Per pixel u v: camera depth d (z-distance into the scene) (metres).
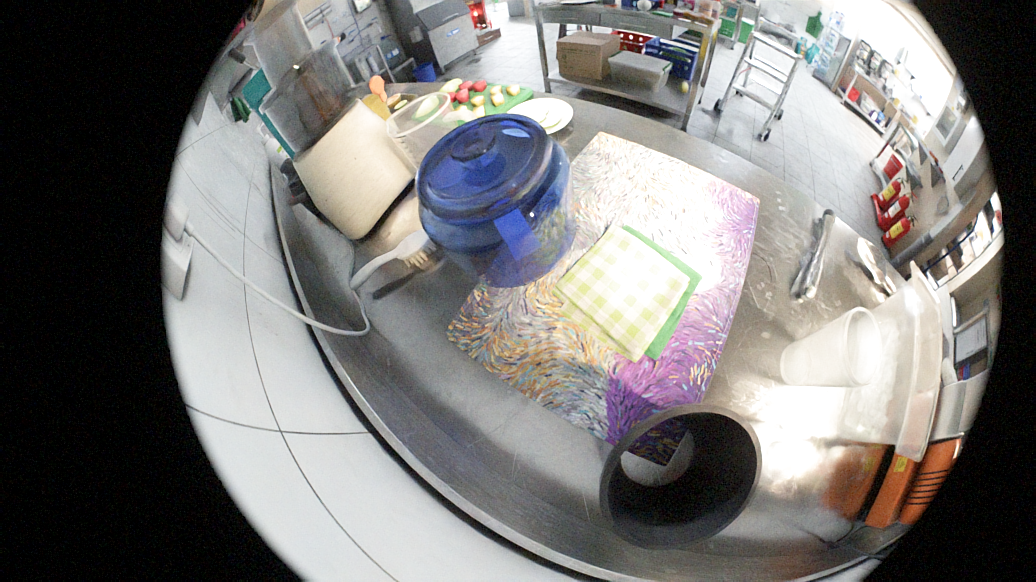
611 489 0.165
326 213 0.289
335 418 0.144
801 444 0.210
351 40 1.375
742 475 0.151
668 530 0.139
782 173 1.475
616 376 0.276
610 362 0.283
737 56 2.565
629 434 0.164
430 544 0.089
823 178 1.477
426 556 0.074
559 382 0.274
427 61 2.234
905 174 0.957
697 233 0.350
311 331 0.226
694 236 0.348
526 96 0.516
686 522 0.144
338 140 0.247
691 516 0.150
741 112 1.803
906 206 0.917
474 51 2.562
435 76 2.357
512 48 2.599
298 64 0.938
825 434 0.207
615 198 0.380
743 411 0.246
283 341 0.150
